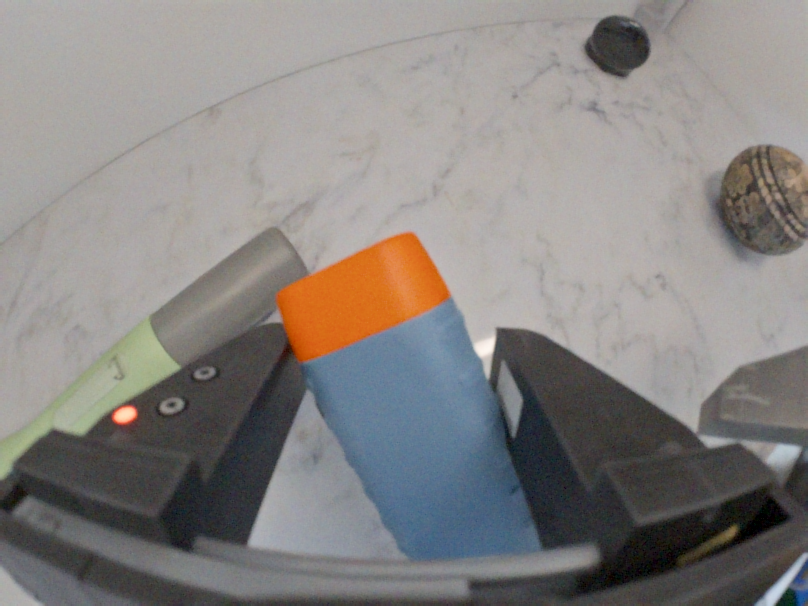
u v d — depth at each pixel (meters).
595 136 0.263
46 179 0.190
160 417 0.066
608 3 0.292
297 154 0.234
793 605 0.605
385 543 0.185
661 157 0.268
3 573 0.123
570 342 0.220
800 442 0.065
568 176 0.249
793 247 0.196
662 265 0.241
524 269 0.229
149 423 0.064
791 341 0.242
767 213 0.196
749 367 0.071
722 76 0.300
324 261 0.219
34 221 0.207
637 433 0.066
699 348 0.229
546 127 0.259
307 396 0.200
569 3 0.281
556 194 0.244
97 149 0.204
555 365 0.095
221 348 0.098
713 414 0.076
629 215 0.248
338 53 0.254
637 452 0.060
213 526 0.052
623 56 0.254
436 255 0.226
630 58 0.251
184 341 0.163
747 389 0.069
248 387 0.080
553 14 0.293
